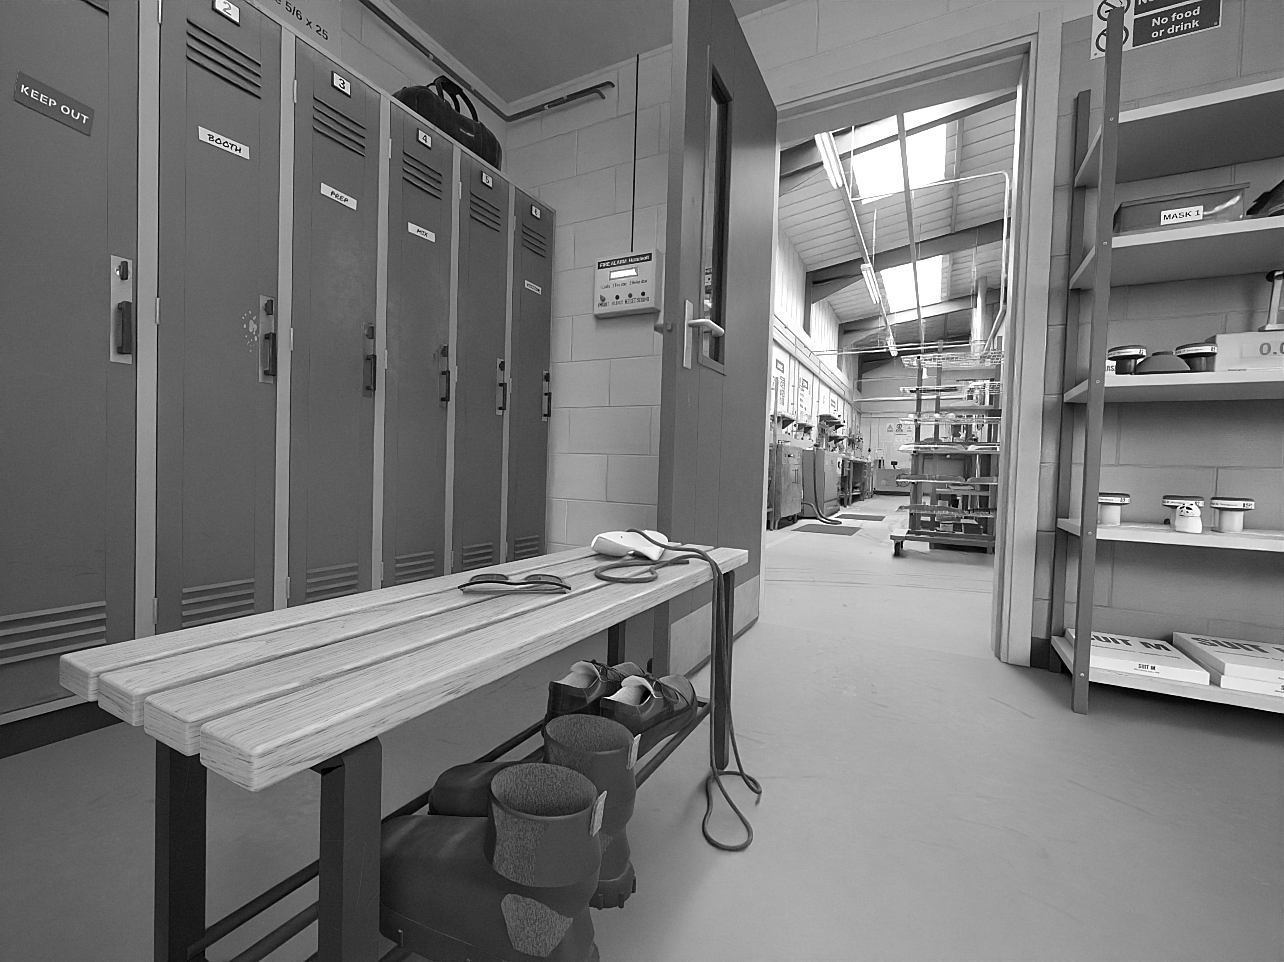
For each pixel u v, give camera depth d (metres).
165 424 1.293
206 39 1.334
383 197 1.770
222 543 1.407
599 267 2.533
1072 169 1.772
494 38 2.439
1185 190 1.646
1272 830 1.001
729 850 0.901
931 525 4.622
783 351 8.174
